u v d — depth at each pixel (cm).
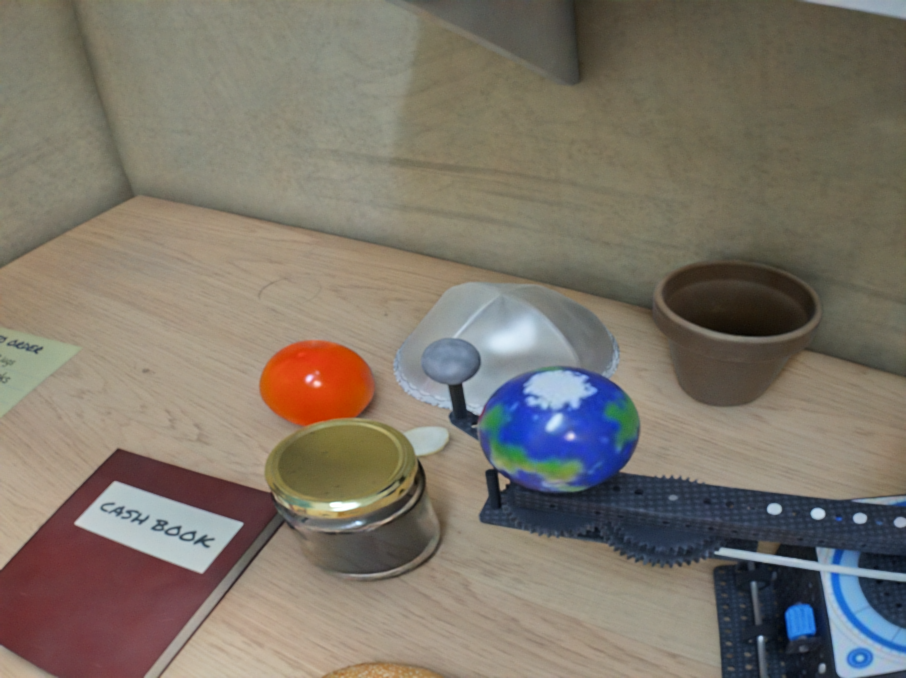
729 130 51.0
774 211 53.6
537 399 29.9
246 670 39.8
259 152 81.0
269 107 74.9
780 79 45.7
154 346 68.7
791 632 32.1
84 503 50.2
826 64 42.9
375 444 42.9
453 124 64.4
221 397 61.6
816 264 54.6
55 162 89.5
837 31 40.6
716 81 48.6
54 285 81.1
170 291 76.8
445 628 41.8
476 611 42.7
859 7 18.7
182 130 85.6
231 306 73.2
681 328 49.5
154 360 66.8
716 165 53.7
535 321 56.3
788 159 49.9
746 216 55.3
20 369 67.6
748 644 37.7
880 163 45.8
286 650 41.0
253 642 41.6
